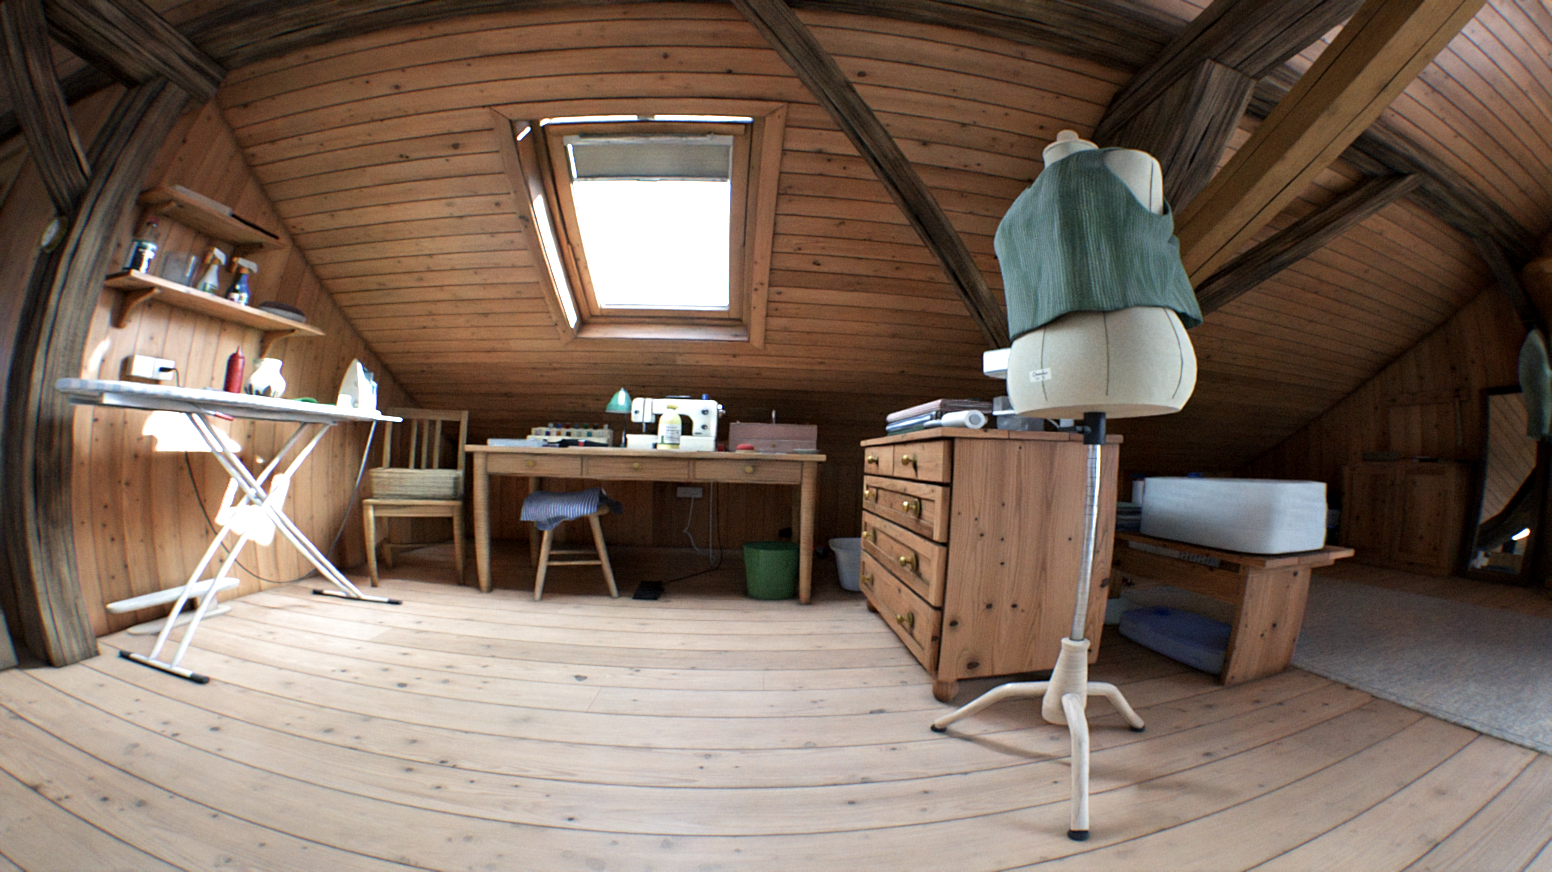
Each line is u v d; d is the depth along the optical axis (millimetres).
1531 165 971
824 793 736
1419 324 2067
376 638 1159
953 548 1115
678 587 2182
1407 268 1696
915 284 1957
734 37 1007
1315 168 756
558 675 1143
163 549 898
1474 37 600
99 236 505
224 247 1019
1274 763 685
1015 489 1140
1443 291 1799
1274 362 2453
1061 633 1157
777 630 1666
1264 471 3539
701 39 1002
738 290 2092
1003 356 1235
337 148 1056
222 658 773
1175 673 1203
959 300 2051
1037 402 830
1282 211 1521
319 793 469
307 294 1492
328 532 1737
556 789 660
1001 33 970
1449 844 316
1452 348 1995
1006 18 906
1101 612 1175
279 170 1048
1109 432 3130
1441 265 1637
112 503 727
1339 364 2458
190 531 1016
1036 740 912
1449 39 350
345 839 393
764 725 989
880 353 2349
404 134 1090
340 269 1522
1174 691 1088
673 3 887
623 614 1726
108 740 325
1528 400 1324
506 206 1439
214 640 845
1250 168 835
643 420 2128
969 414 1122
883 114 1273
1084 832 577
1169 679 1168
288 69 739
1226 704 974
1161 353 678
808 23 983
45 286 412
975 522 1124
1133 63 1010
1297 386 2681
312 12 560
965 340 2284
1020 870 512
